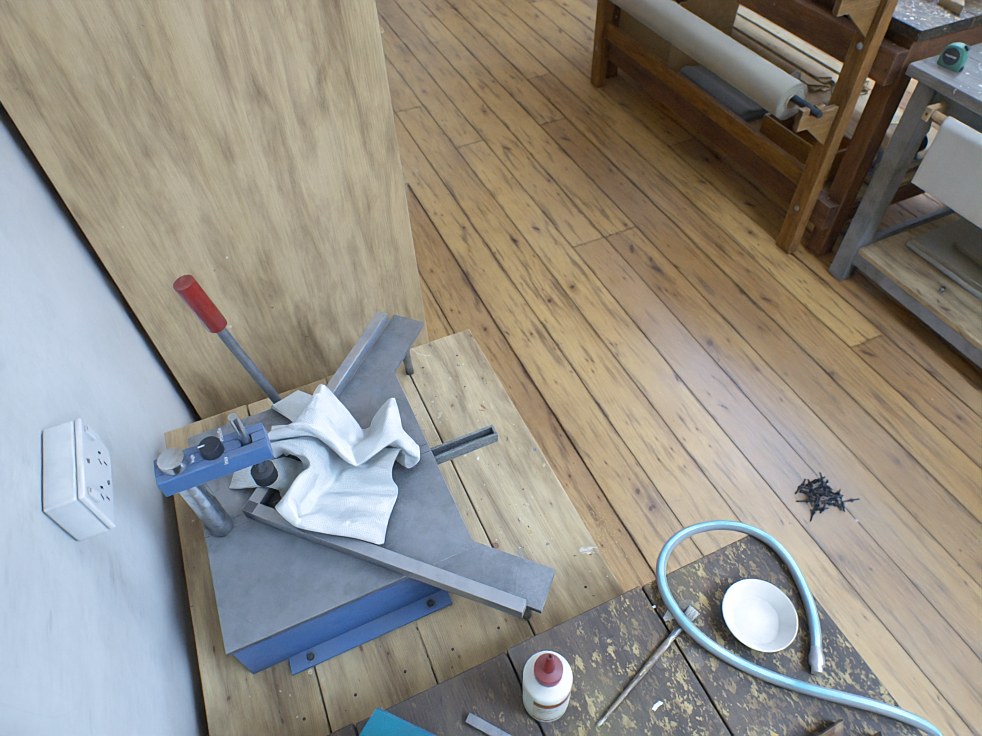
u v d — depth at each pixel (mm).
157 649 872
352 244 1403
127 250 1206
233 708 895
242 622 850
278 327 1478
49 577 666
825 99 2898
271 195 1248
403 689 904
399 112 3415
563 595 981
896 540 1841
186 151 1126
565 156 3109
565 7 4184
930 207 2781
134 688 765
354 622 940
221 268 1313
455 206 2886
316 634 916
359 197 1330
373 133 1245
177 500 1103
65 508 704
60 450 743
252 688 911
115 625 775
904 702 1579
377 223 1392
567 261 2633
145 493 1052
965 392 2160
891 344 2302
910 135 2051
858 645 1665
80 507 713
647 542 1859
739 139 2678
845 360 2262
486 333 2395
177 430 1196
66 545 727
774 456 2026
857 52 2039
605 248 2676
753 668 783
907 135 2060
